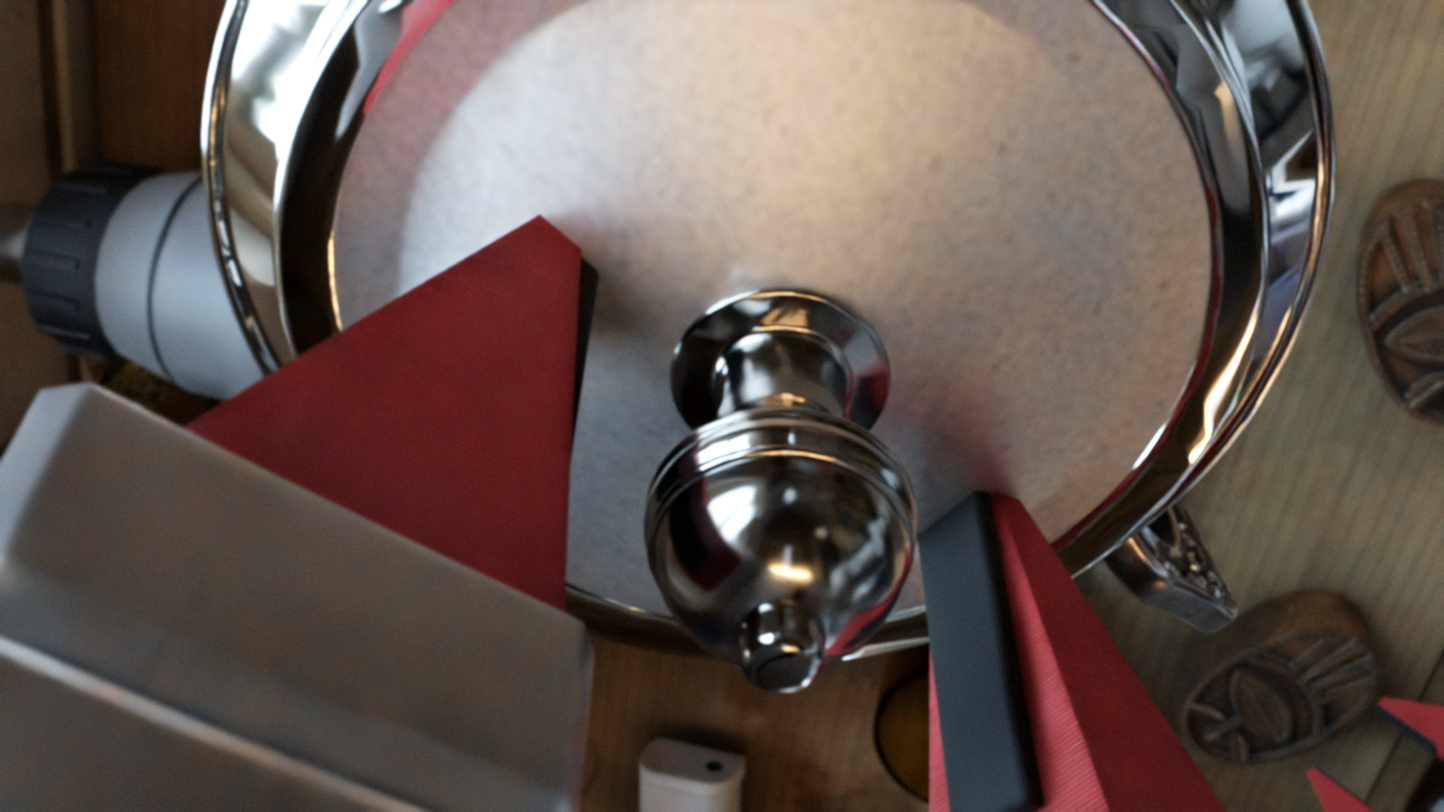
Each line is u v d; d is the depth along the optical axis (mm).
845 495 79
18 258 356
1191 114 96
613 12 88
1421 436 542
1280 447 554
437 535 62
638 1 87
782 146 91
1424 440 543
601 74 89
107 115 564
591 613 119
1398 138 489
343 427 63
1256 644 557
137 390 498
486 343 77
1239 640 569
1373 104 485
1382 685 601
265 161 99
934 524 114
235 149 100
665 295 94
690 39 88
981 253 97
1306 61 105
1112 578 595
